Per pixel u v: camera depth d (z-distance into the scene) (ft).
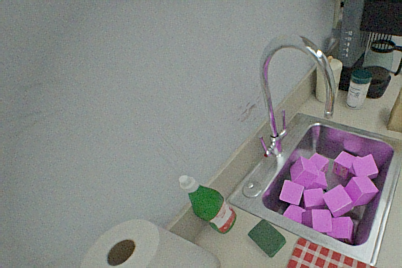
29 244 0.806
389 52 2.401
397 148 2.194
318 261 1.521
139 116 1.000
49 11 0.646
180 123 1.221
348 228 1.920
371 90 2.676
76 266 0.991
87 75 0.779
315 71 2.743
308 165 2.171
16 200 0.731
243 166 1.962
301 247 1.569
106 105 0.866
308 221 1.930
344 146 2.594
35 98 0.685
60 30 0.680
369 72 2.373
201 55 1.182
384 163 2.392
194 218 1.585
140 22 0.867
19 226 0.762
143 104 0.996
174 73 1.078
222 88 1.421
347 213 2.380
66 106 0.758
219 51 1.285
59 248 0.901
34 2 0.615
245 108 1.739
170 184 1.320
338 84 2.621
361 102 2.563
